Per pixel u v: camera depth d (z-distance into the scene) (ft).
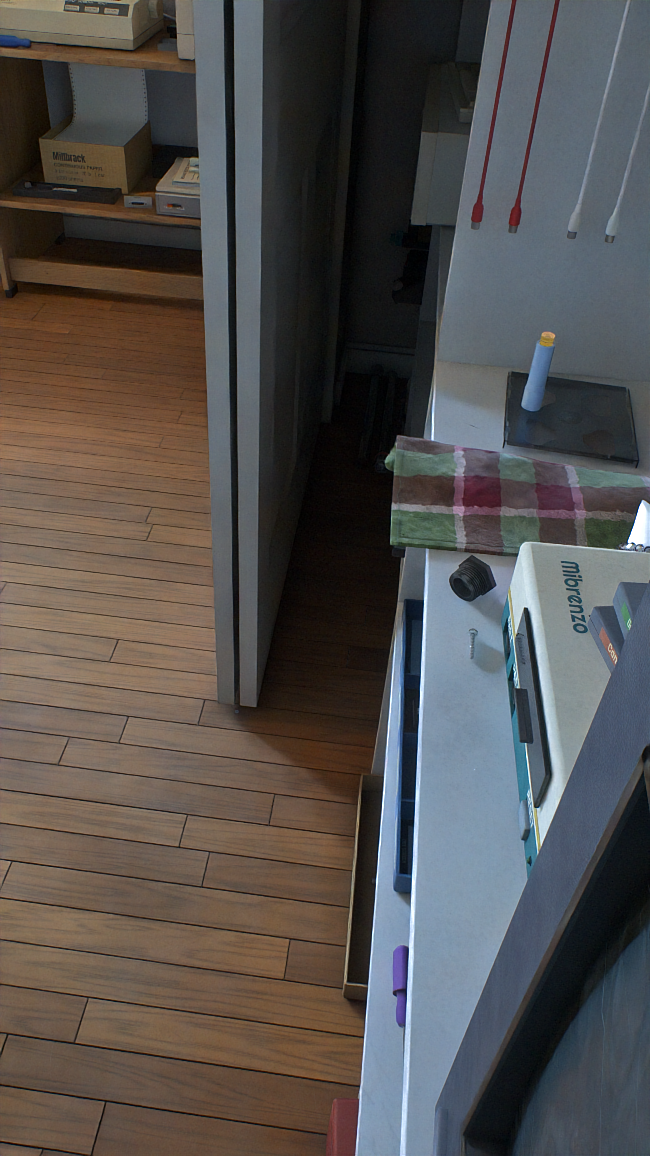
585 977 0.728
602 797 0.649
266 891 4.326
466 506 2.424
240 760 4.903
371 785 4.755
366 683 5.382
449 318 3.024
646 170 2.646
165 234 10.219
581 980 0.738
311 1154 3.499
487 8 4.841
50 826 4.530
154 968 4.015
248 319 3.536
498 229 2.810
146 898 4.265
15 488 6.661
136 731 5.014
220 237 3.331
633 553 1.930
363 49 6.257
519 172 2.691
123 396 7.746
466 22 4.895
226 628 4.720
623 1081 0.588
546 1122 0.763
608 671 1.659
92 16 7.447
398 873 2.804
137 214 8.354
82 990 3.924
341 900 4.312
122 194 8.726
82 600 5.791
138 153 8.900
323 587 6.015
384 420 7.480
